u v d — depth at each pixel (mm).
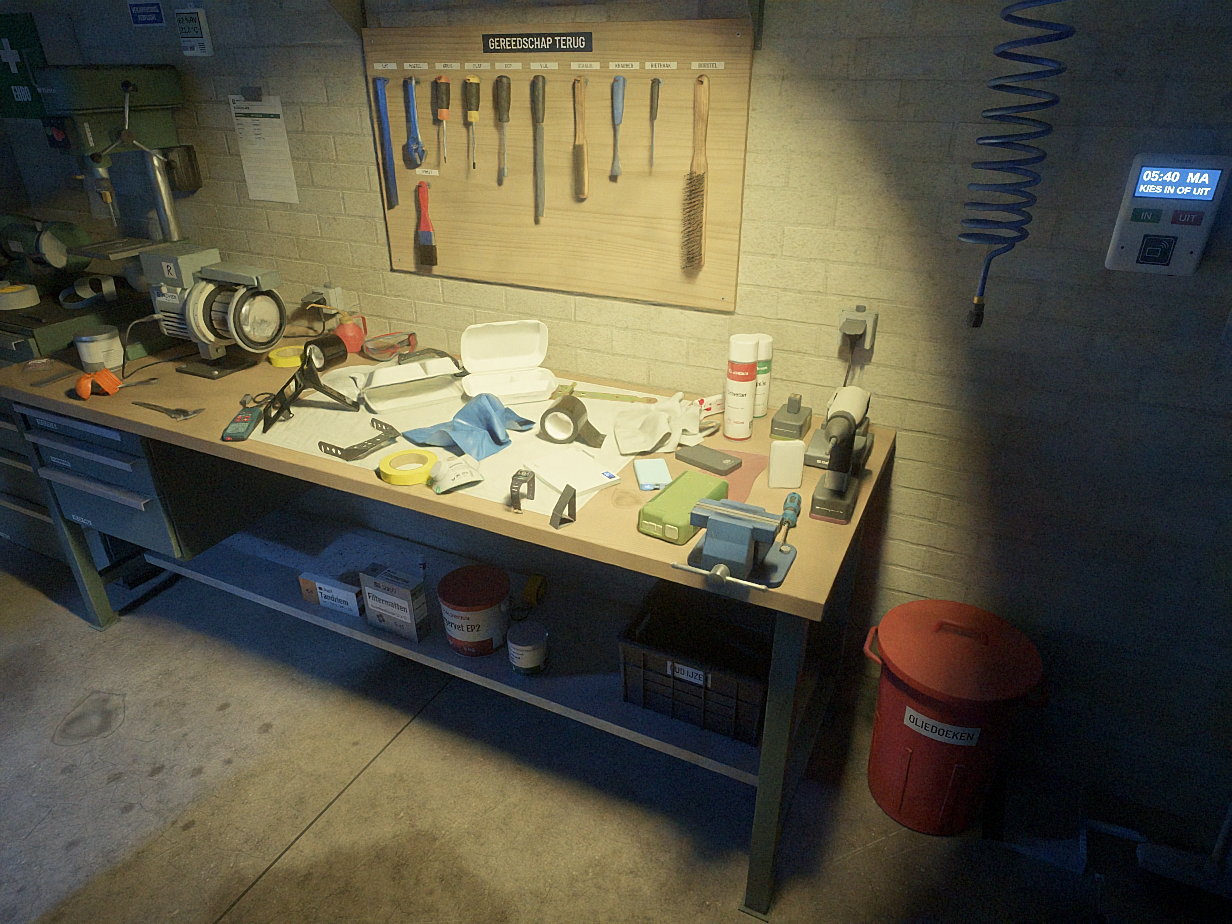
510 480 1664
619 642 1970
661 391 2107
